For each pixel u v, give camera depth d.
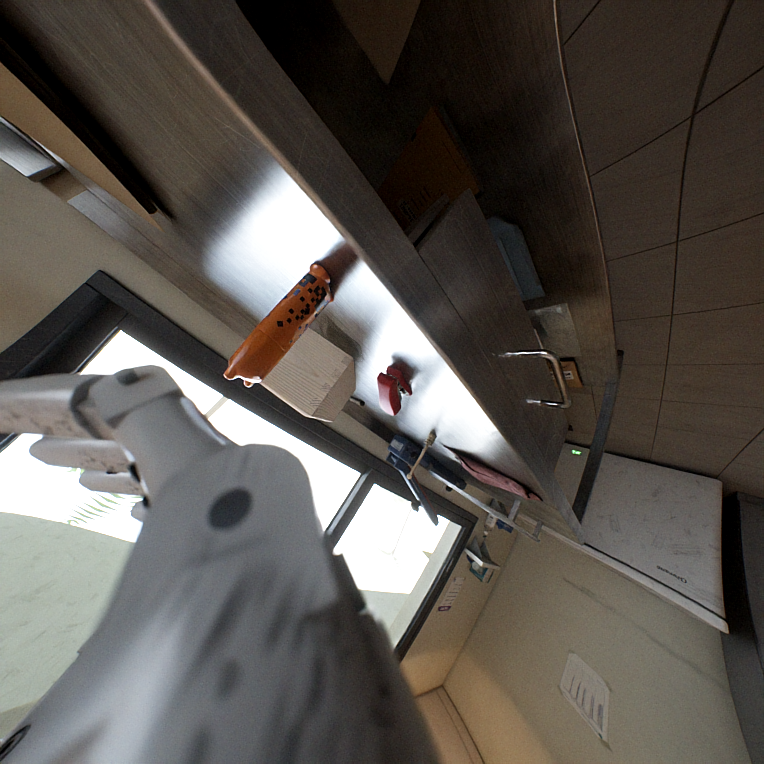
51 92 0.133
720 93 0.335
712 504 0.948
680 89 0.346
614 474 1.349
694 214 0.437
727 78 0.326
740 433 0.761
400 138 0.551
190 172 0.131
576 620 1.344
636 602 1.203
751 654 0.824
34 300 0.406
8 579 0.916
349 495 0.955
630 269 0.607
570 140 0.375
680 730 0.949
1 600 0.868
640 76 0.354
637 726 0.998
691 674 0.985
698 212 0.431
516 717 1.233
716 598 0.814
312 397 0.273
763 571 0.858
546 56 0.311
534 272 0.642
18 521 1.087
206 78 0.069
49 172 0.394
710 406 0.754
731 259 0.454
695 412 0.815
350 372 0.334
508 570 1.867
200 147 0.104
